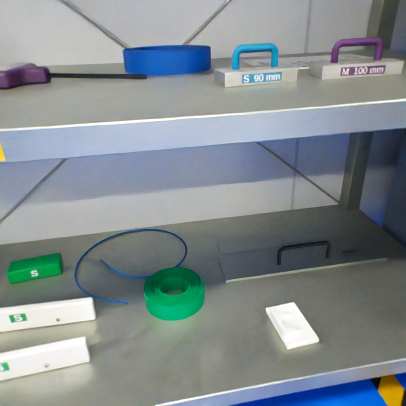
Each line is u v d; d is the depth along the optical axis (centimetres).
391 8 70.0
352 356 51.5
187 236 80.4
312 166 86.2
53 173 75.4
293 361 50.9
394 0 69.4
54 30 64.3
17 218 78.3
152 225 85.2
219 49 70.7
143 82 46.9
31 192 75.5
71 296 64.1
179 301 57.8
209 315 59.0
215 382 48.3
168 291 64.4
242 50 42.3
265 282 65.8
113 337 55.6
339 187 90.3
